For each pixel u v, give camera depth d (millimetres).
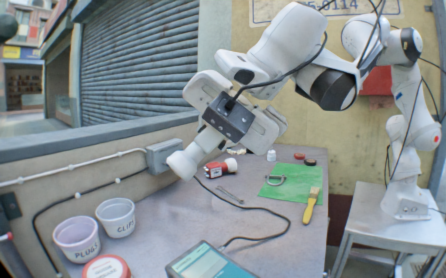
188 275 200
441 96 688
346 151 967
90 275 163
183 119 685
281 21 270
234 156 912
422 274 305
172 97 1639
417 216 435
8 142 203
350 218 540
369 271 693
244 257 296
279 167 762
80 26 2665
